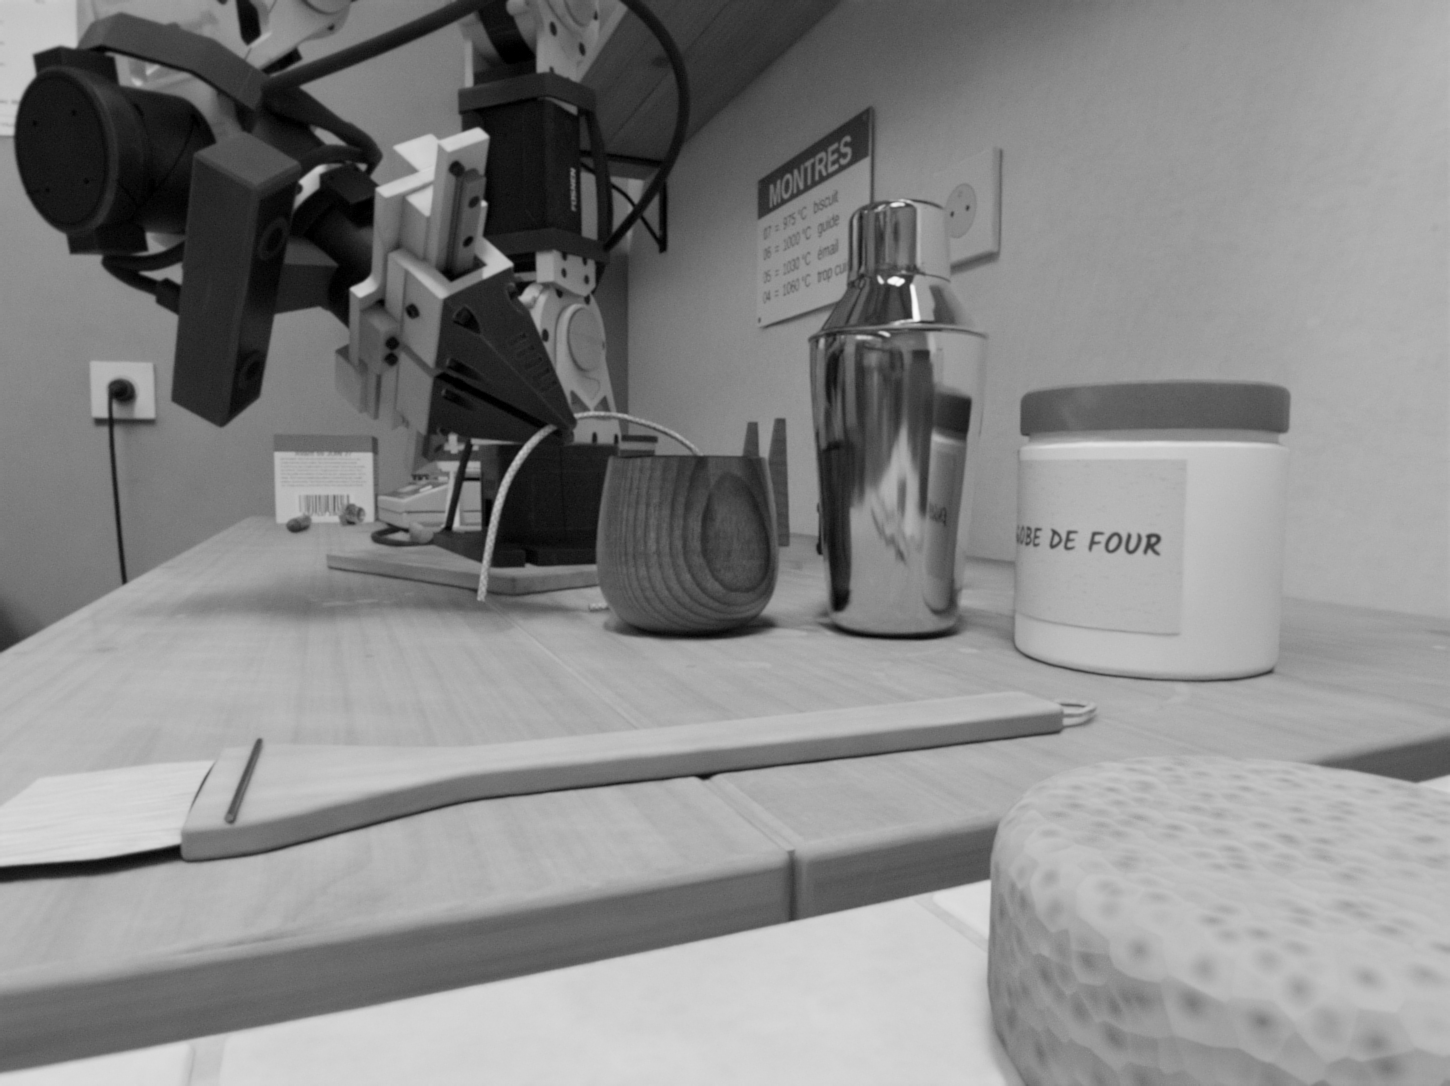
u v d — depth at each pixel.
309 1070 0.104
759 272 1.146
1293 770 0.124
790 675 0.314
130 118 0.343
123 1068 0.103
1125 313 0.630
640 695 0.285
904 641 0.379
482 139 0.347
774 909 0.167
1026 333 0.721
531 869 0.159
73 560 1.356
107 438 1.363
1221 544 0.300
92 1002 0.125
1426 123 0.448
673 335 1.452
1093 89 0.649
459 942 0.145
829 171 0.981
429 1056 0.107
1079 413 0.314
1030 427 0.339
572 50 0.613
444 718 0.257
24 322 1.311
